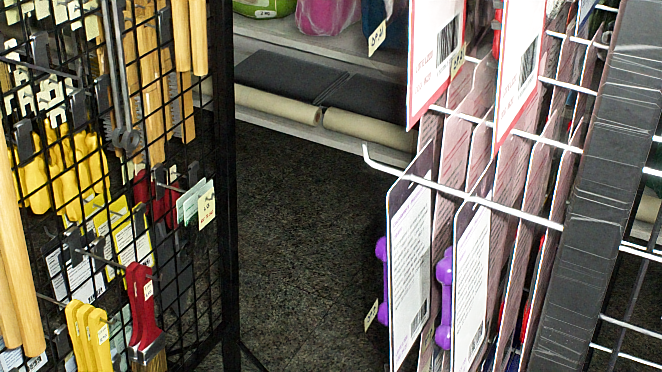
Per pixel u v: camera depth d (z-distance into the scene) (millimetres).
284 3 2417
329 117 2442
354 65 2772
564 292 451
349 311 2146
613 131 393
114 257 1264
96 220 1309
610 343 2091
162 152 1368
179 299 1491
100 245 1223
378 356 2014
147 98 1293
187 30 1076
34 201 1142
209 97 2627
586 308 450
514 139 608
